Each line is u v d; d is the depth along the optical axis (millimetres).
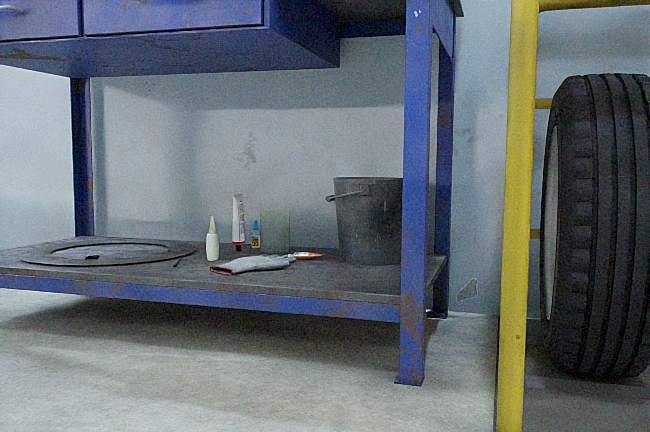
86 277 1387
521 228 912
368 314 1194
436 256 1665
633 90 1053
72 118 1989
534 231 1597
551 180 1426
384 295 1184
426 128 1124
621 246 953
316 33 1494
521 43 887
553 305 1072
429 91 1137
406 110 1132
